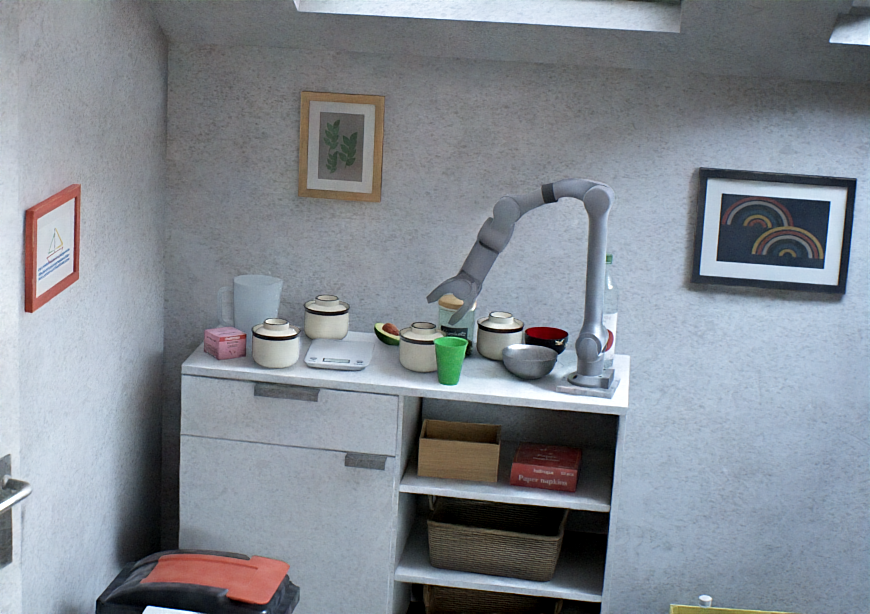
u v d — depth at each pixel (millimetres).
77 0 3681
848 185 4058
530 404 3930
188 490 4177
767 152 4112
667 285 4233
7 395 2803
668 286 4232
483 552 4094
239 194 4456
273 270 4473
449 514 4344
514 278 4323
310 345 4248
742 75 4092
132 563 3934
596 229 3914
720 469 4287
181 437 4155
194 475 4166
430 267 4371
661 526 4352
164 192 4490
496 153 4275
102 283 4007
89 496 4017
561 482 4039
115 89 4000
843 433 4193
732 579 4332
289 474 4106
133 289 4267
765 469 4258
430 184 4330
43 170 3545
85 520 3997
